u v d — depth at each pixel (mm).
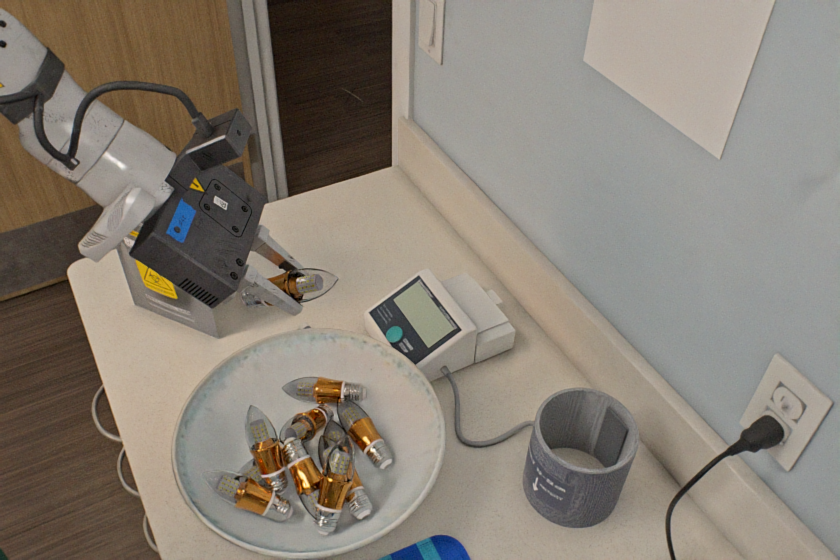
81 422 2070
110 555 1807
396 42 1276
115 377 1047
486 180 1182
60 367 2201
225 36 2216
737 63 697
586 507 875
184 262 665
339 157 2968
